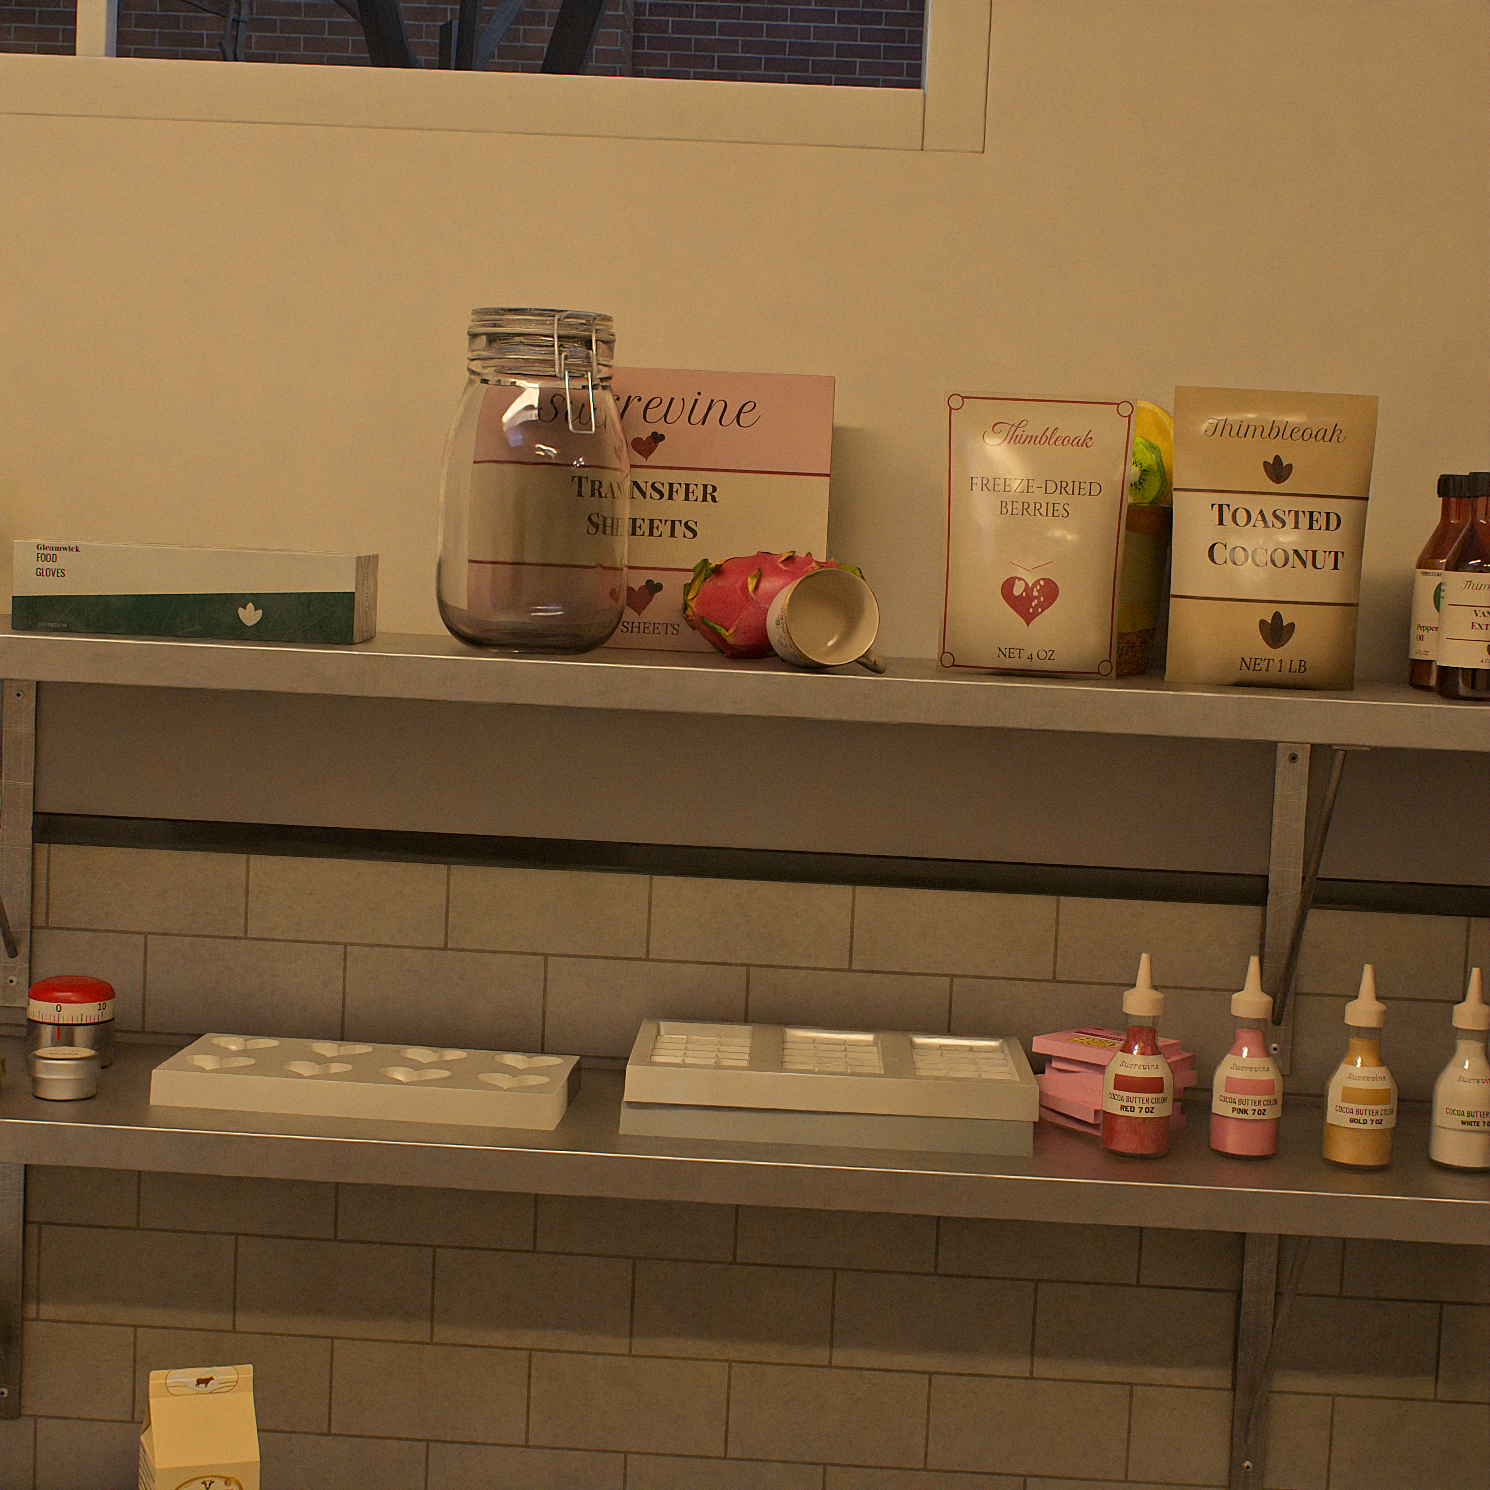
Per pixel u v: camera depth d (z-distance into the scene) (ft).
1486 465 6.493
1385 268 6.466
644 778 6.634
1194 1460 6.715
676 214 6.522
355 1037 6.714
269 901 6.695
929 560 6.564
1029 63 6.461
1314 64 6.435
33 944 6.727
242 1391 6.221
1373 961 6.599
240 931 6.704
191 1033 6.729
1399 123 6.438
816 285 6.523
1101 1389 6.710
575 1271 6.739
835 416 6.546
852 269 6.516
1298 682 5.953
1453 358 6.476
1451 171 6.442
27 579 5.942
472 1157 5.822
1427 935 6.589
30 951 6.721
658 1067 5.967
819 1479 6.757
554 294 6.549
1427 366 6.480
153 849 6.696
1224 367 6.500
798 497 6.311
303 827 6.669
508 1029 6.697
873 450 6.549
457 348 6.569
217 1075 6.048
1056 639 5.920
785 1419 6.748
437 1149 5.824
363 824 6.671
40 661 5.774
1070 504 5.941
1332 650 5.970
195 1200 6.763
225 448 6.610
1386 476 6.505
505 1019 6.695
